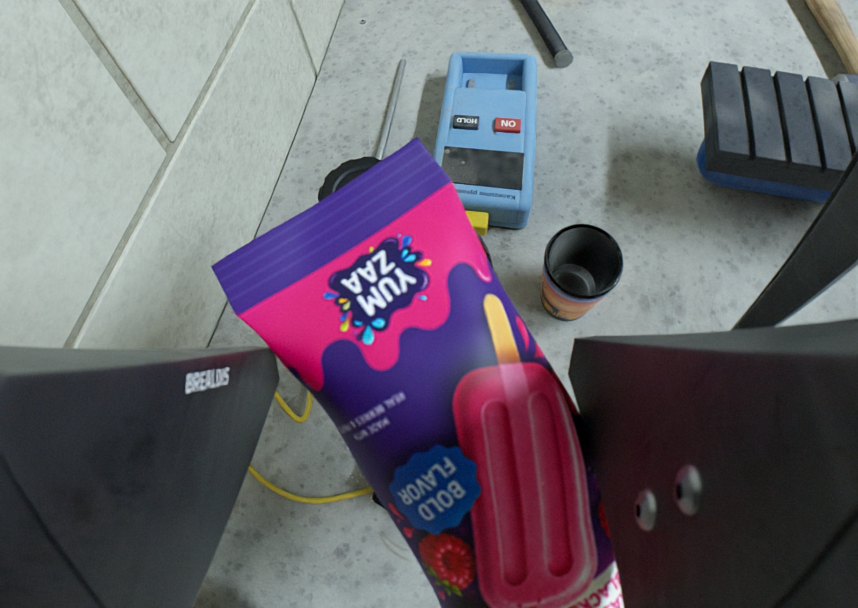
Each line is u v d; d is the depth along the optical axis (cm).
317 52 51.5
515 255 31.4
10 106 21.8
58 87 24.0
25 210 22.7
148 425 6.1
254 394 9.9
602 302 26.4
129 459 5.6
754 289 21.0
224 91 36.6
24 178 22.6
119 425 5.5
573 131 35.1
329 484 26.5
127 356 7.2
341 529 24.3
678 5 37.1
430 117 42.2
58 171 24.3
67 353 6.7
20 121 22.3
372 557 22.4
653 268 25.8
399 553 22.0
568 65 38.9
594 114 35.1
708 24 34.3
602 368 6.9
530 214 32.7
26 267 22.8
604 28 39.7
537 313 28.1
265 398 10.5
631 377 5.7
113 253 27.9
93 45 26.2
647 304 24.7
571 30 41.3
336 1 55.8
